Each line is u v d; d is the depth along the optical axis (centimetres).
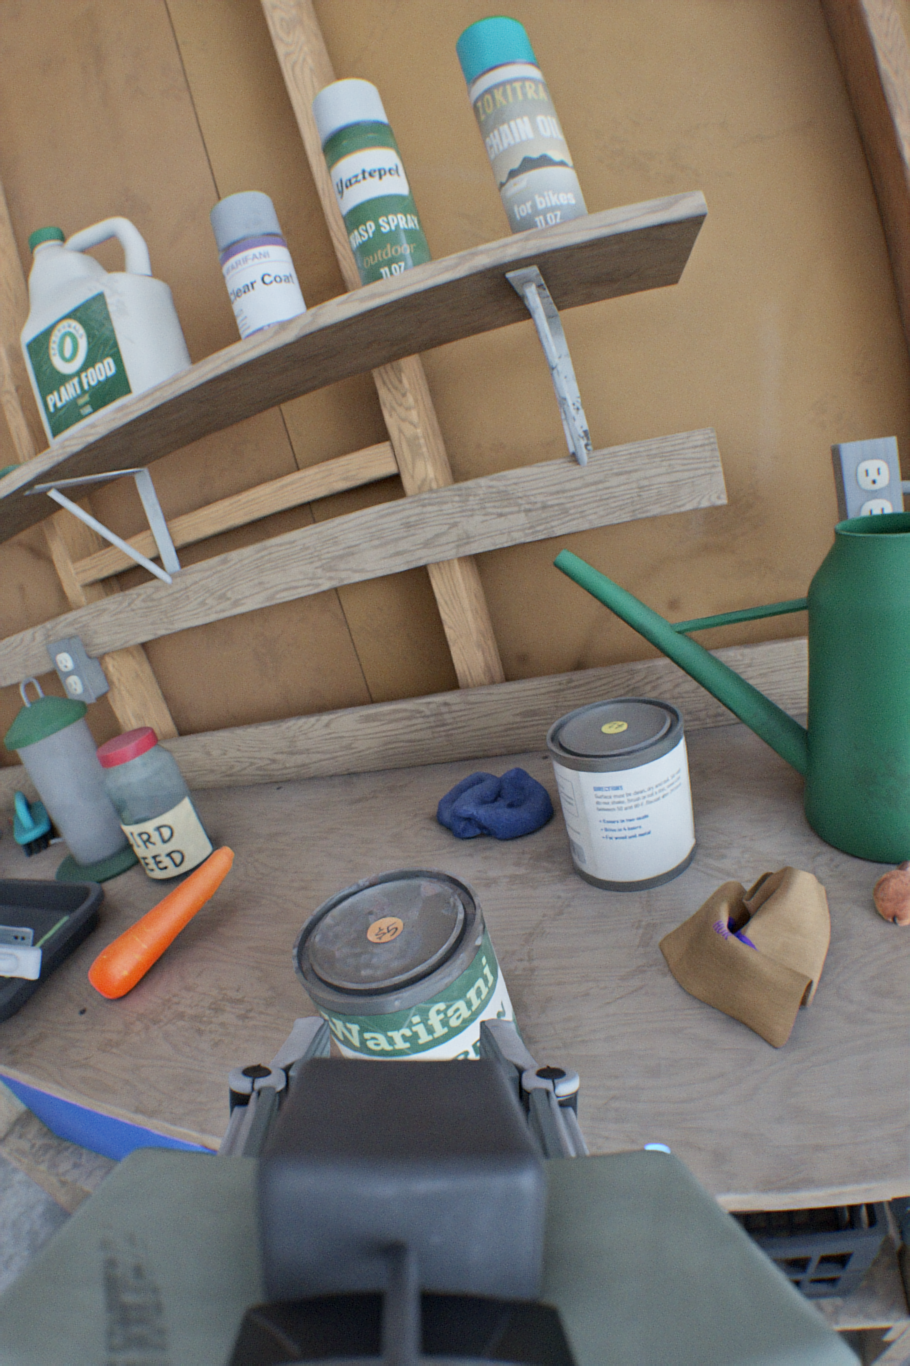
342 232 57.2
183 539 78.9
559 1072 16.5
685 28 44.3
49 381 55.5
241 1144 11.9
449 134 56.3
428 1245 5.3
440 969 29.0
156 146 62.9
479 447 72.8
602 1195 7.6
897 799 38.3
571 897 49.5
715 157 50.7
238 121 59.7
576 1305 5.3
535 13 47.1
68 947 58.4
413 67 53.0
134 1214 6.5
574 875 52.1
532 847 57.7
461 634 74.5
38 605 102.3
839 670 39.2
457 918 32.3
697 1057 32.3
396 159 41.7
